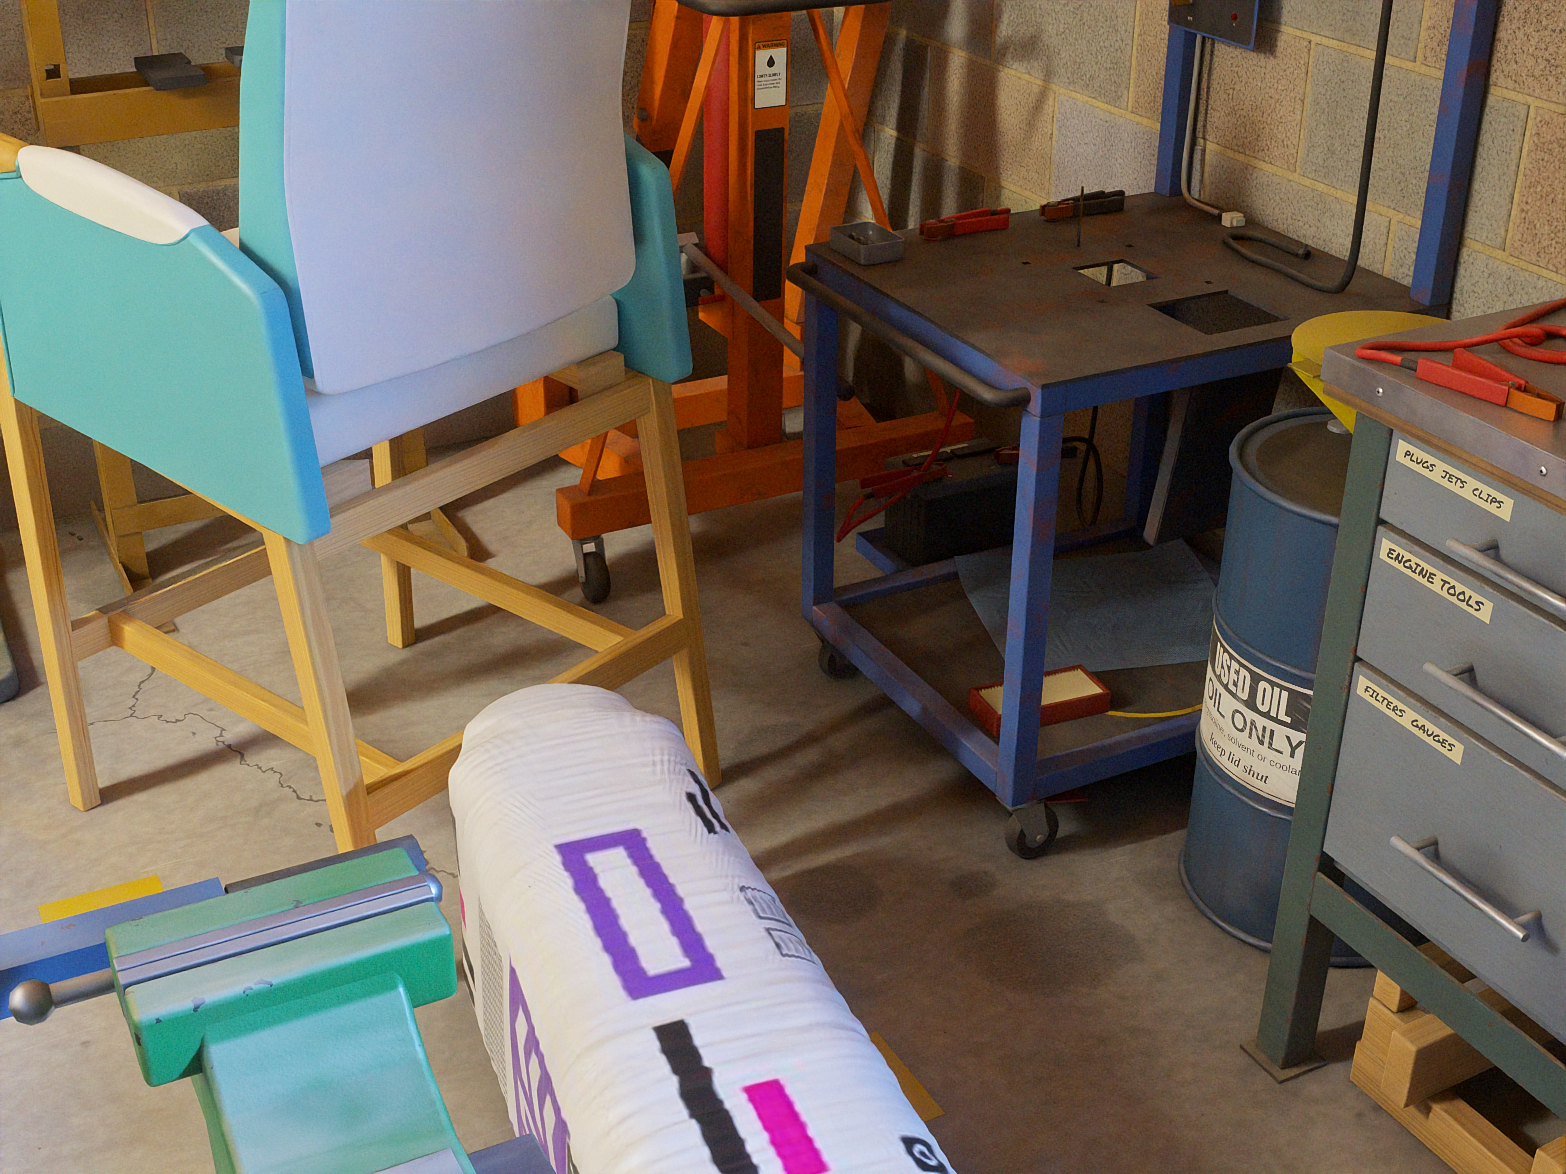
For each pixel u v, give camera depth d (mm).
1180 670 2818
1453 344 1845
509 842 1974
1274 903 2408
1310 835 2097
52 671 2604
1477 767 1848
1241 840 2410
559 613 2689
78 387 2259
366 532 2197
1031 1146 2138
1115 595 3024
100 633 2638
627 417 2508
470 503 3629
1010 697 2474
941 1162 1574
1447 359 1836
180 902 1025
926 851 2640
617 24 2255
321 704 2179
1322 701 2031
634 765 2076
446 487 2279
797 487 3379
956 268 2633
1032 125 3310
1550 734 1753
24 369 2329
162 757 2839
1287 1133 2155
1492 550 1771
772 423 3380
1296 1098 2206
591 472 3198
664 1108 1606
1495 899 1863
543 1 2108
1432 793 1914
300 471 2041
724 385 3646
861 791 2771
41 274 2218
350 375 2088
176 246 2019
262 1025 731
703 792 2060
